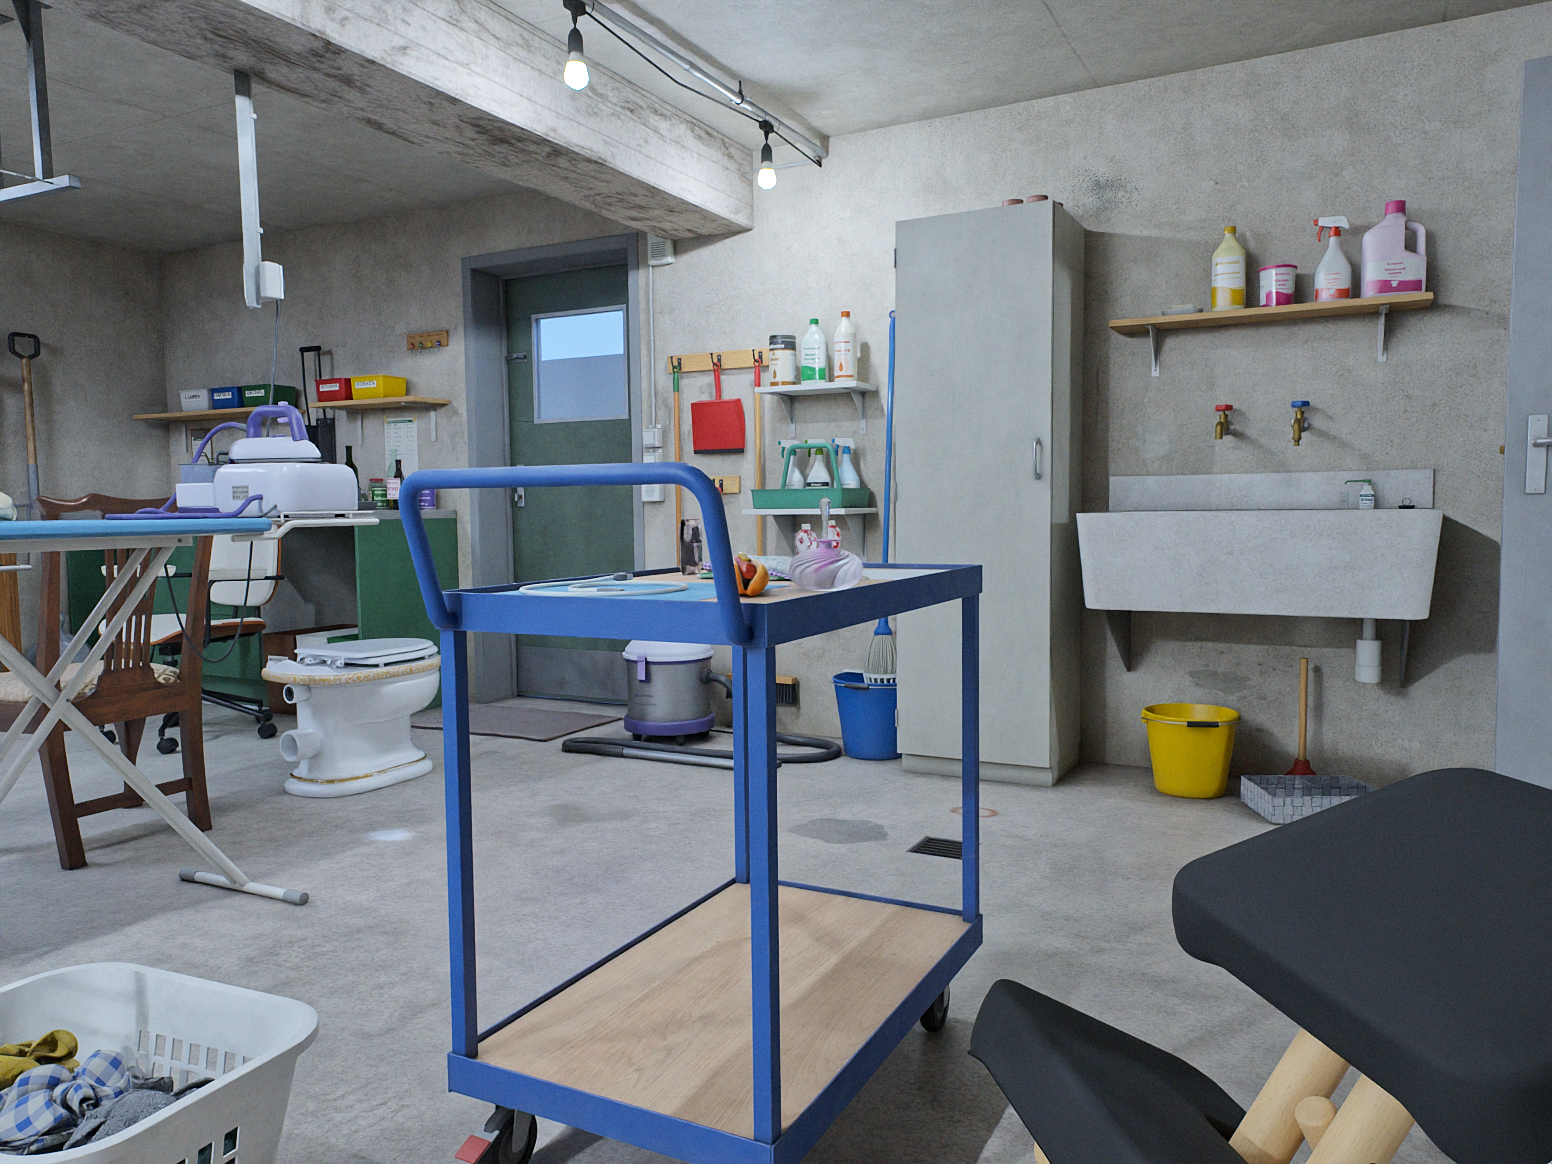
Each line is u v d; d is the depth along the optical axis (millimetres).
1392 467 3419
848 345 4074
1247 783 3319
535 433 5204
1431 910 909
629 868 2810
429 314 5179
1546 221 2799
